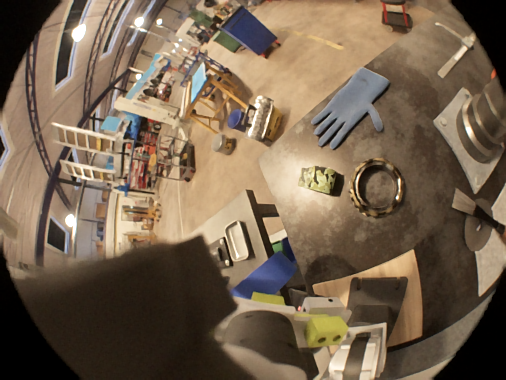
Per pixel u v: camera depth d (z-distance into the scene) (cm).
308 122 37.3
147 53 1216.5
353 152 28.1
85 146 237.8
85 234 684.2
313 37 137.1
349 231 26.3
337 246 27.4
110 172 359.8
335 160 31.0
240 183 193.2
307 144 36.8
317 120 34.3
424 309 8.0
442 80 9.2
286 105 158.1
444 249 9.8
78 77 299.2
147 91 488.9
